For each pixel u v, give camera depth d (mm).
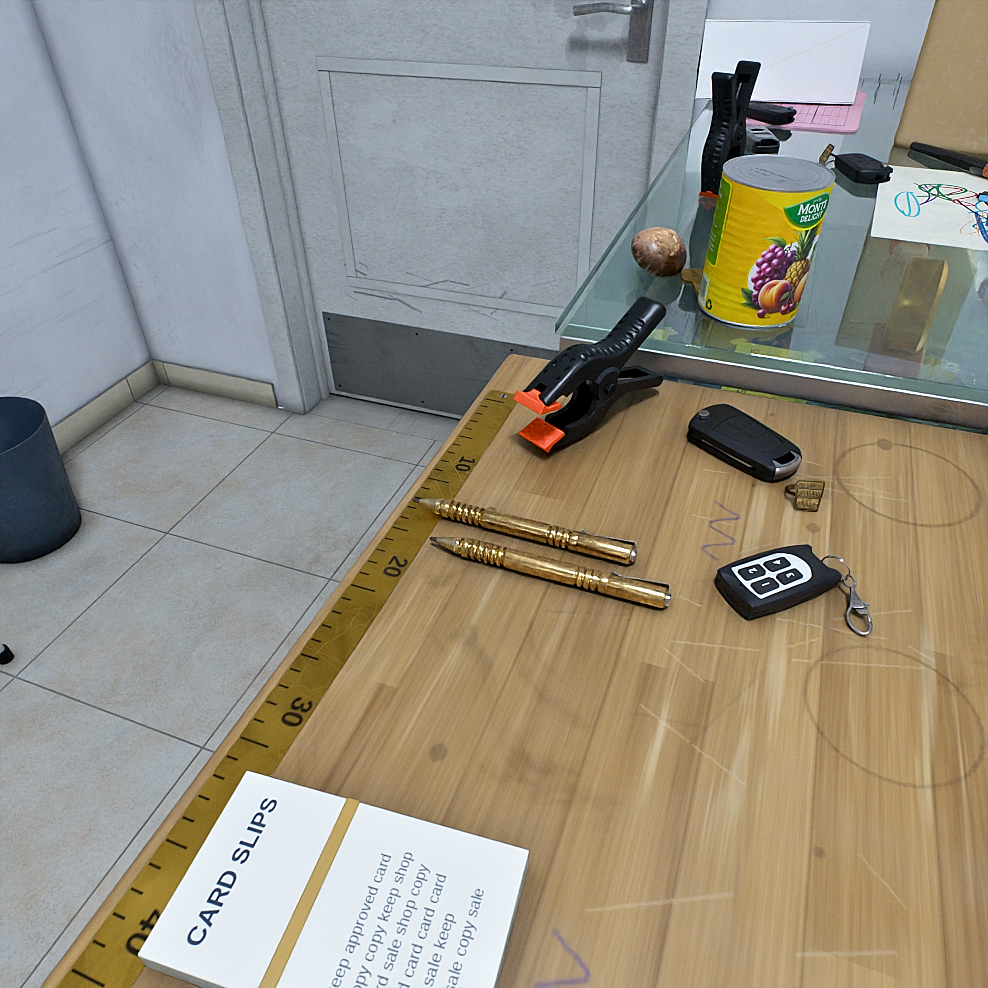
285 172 1878
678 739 334
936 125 900
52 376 2022
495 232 1796
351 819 296
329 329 2153
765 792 315
